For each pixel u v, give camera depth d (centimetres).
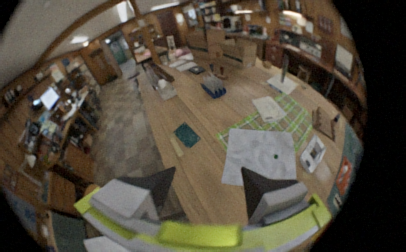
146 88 76.3
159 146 39.8
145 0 194.3
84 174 114.7
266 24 149.5
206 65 75.9
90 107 264.2
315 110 22.2
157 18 395.1
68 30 102.0
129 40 415.4
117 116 230.7
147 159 136.2
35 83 88.9
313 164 12.7
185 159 33.5
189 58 96.2
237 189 22.0
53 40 91.5
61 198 55.8
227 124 37.6
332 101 50.8
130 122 201.0
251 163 25.1
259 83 46.9
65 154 98.9
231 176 25.0
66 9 50.6
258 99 40.2
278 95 37.6
